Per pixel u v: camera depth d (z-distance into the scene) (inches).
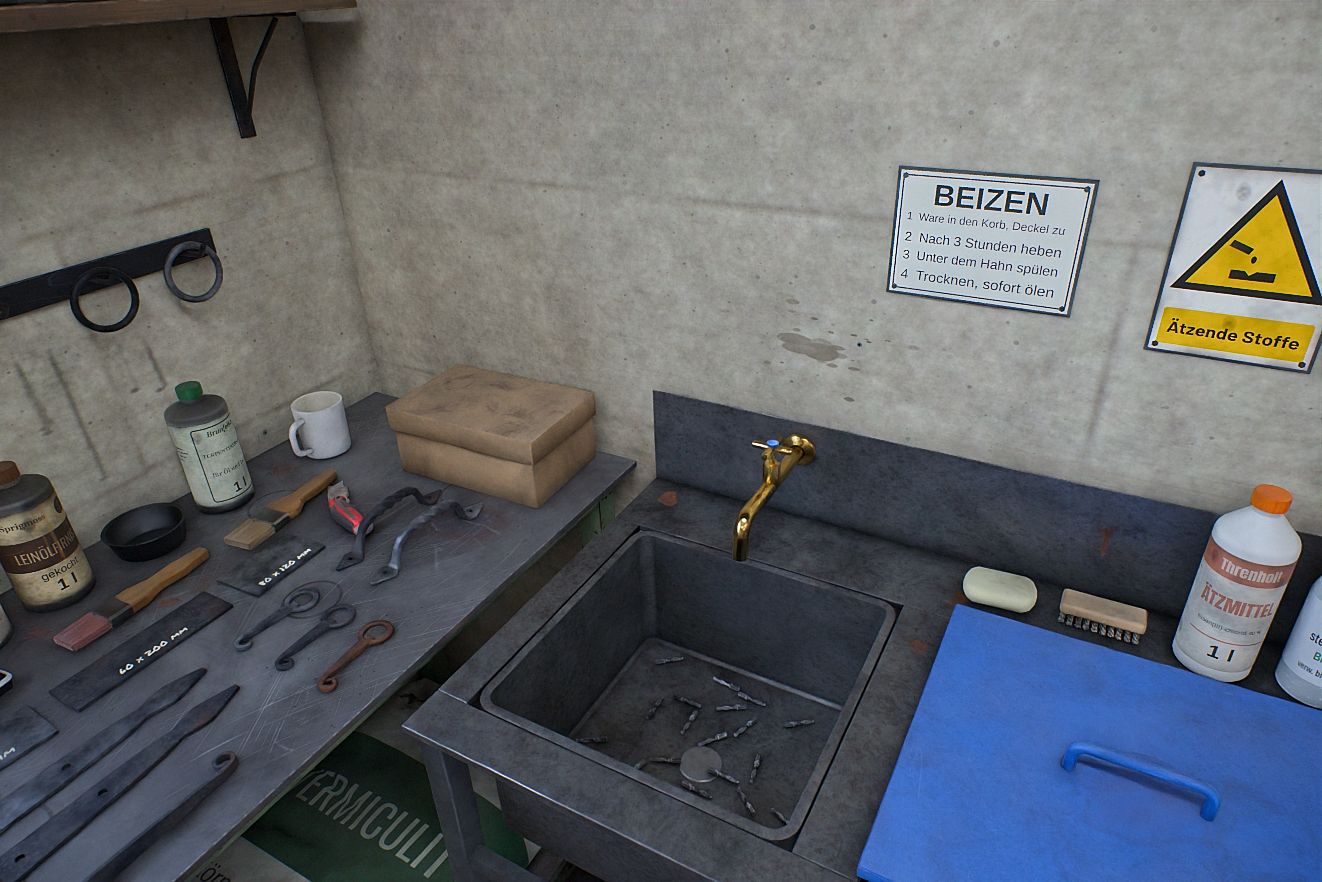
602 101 45.56
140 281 48.18
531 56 46.46
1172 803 31.39
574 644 44.79
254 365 55.84
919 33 36.58
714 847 31.52
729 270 46.37
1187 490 39.64
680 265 47.76
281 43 52.61
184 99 48.15
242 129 51.34
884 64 37.82
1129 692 36.13
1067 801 31.60
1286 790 31.72
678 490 52.97
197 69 48.43
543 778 34.44
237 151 51.60
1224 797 31.54
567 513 49.73
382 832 55.40
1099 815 31.05
